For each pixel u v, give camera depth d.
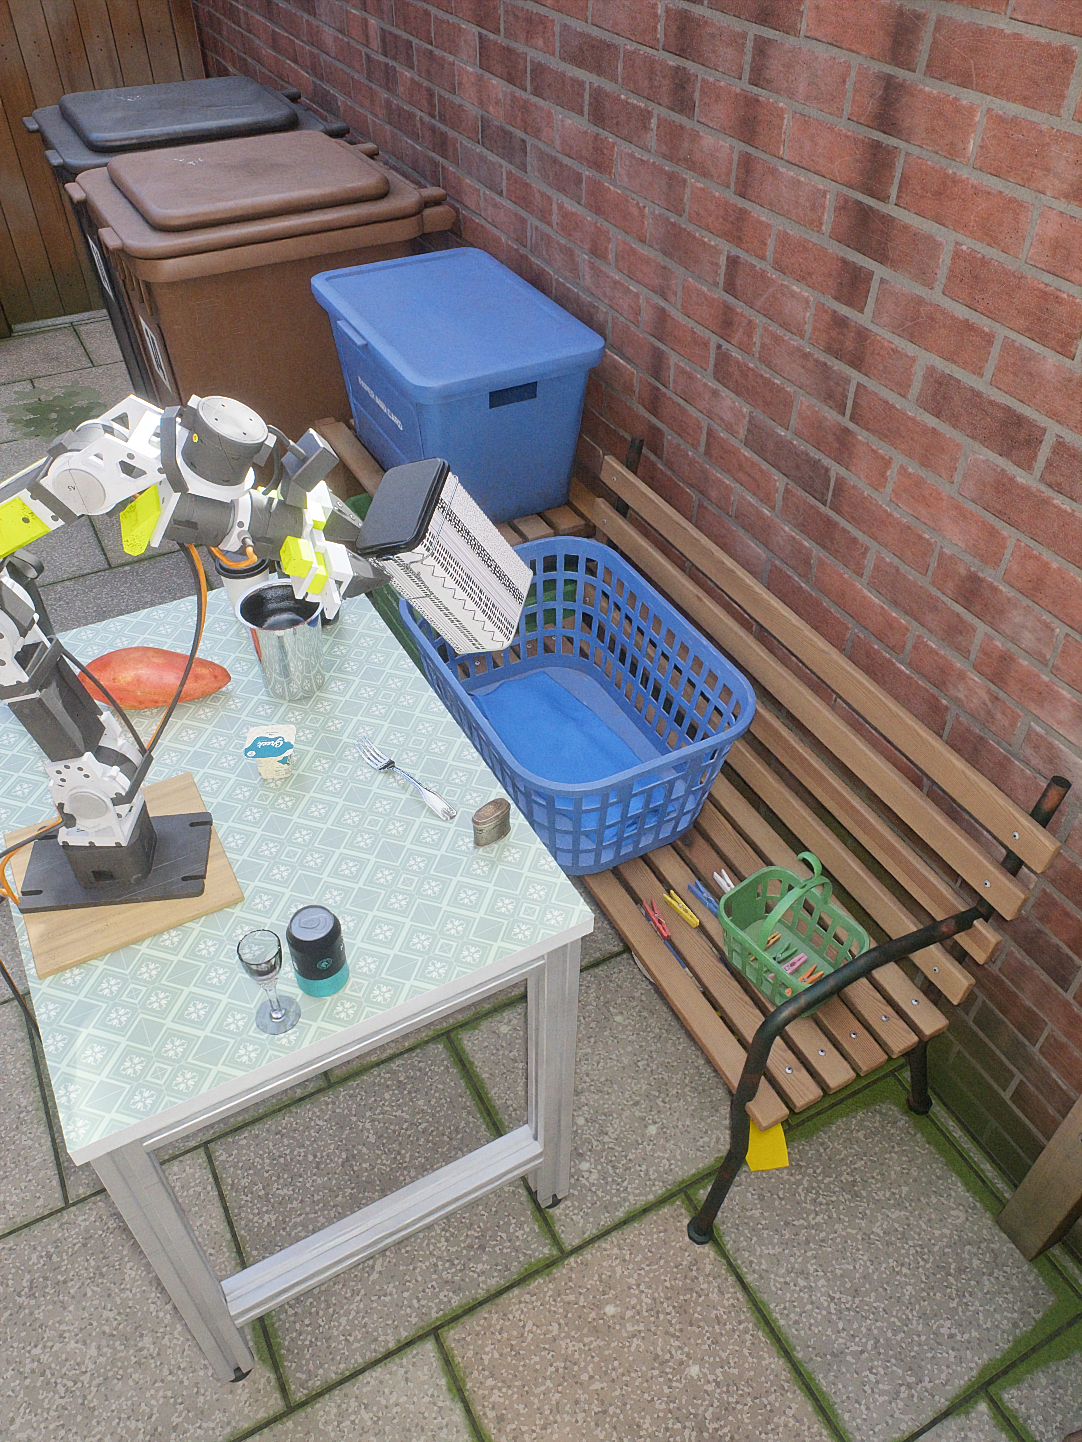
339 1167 1.846
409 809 1.405
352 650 1.643
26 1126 1.893
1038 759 1.483
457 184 2.515
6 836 1.347
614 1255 1.744
